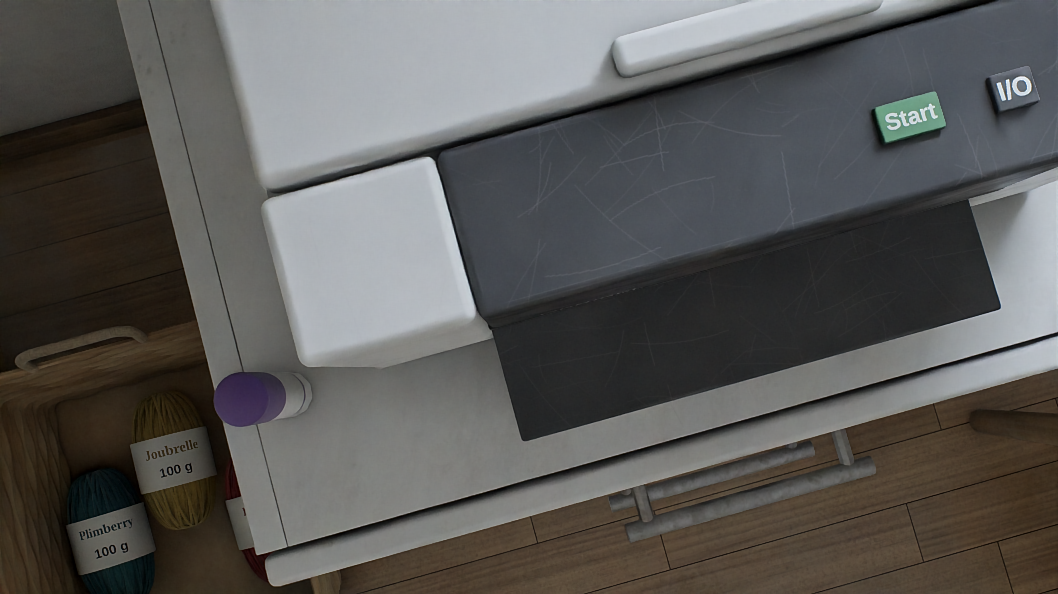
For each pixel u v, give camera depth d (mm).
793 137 367
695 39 355
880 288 486
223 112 560
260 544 543
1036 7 371
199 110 560
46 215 1180
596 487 547
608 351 484
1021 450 1163
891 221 489
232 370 550
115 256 1177
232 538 1148
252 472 546
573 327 485
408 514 558
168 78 562
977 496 1159
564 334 485
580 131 367
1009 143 367
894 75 369
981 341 552
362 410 548
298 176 364
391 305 362
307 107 363
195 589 1143
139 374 1124
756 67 370
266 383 460
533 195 365
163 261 1177
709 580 1151
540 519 1156
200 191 557
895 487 1160
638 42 355
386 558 1152
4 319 1171
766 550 1154
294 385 512
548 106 365
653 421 548
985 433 1145
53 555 1084
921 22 372
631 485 549
